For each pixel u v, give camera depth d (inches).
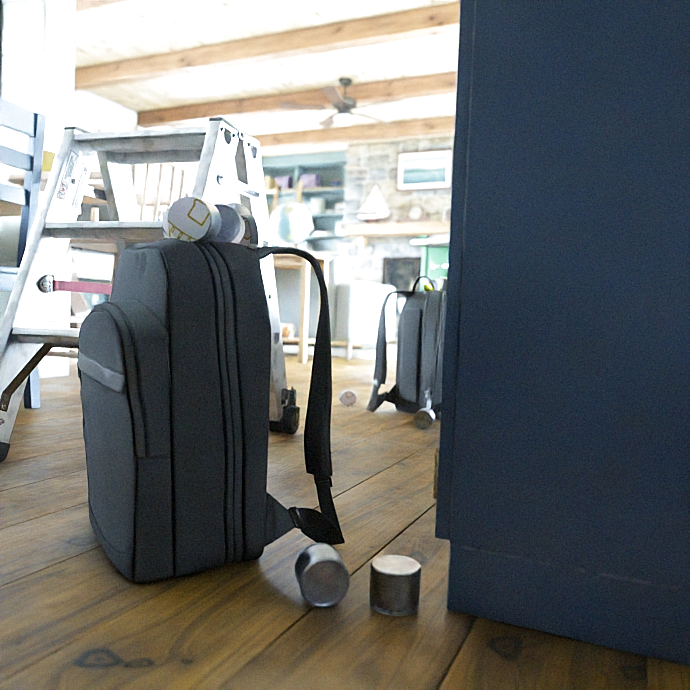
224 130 55.94
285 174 391.60
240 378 33.09
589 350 26.81
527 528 28.09
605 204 26.39
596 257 26.59
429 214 331.34
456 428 29.33
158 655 24.90
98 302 287.68
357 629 27.59
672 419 25.56
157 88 272.80
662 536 25.83
